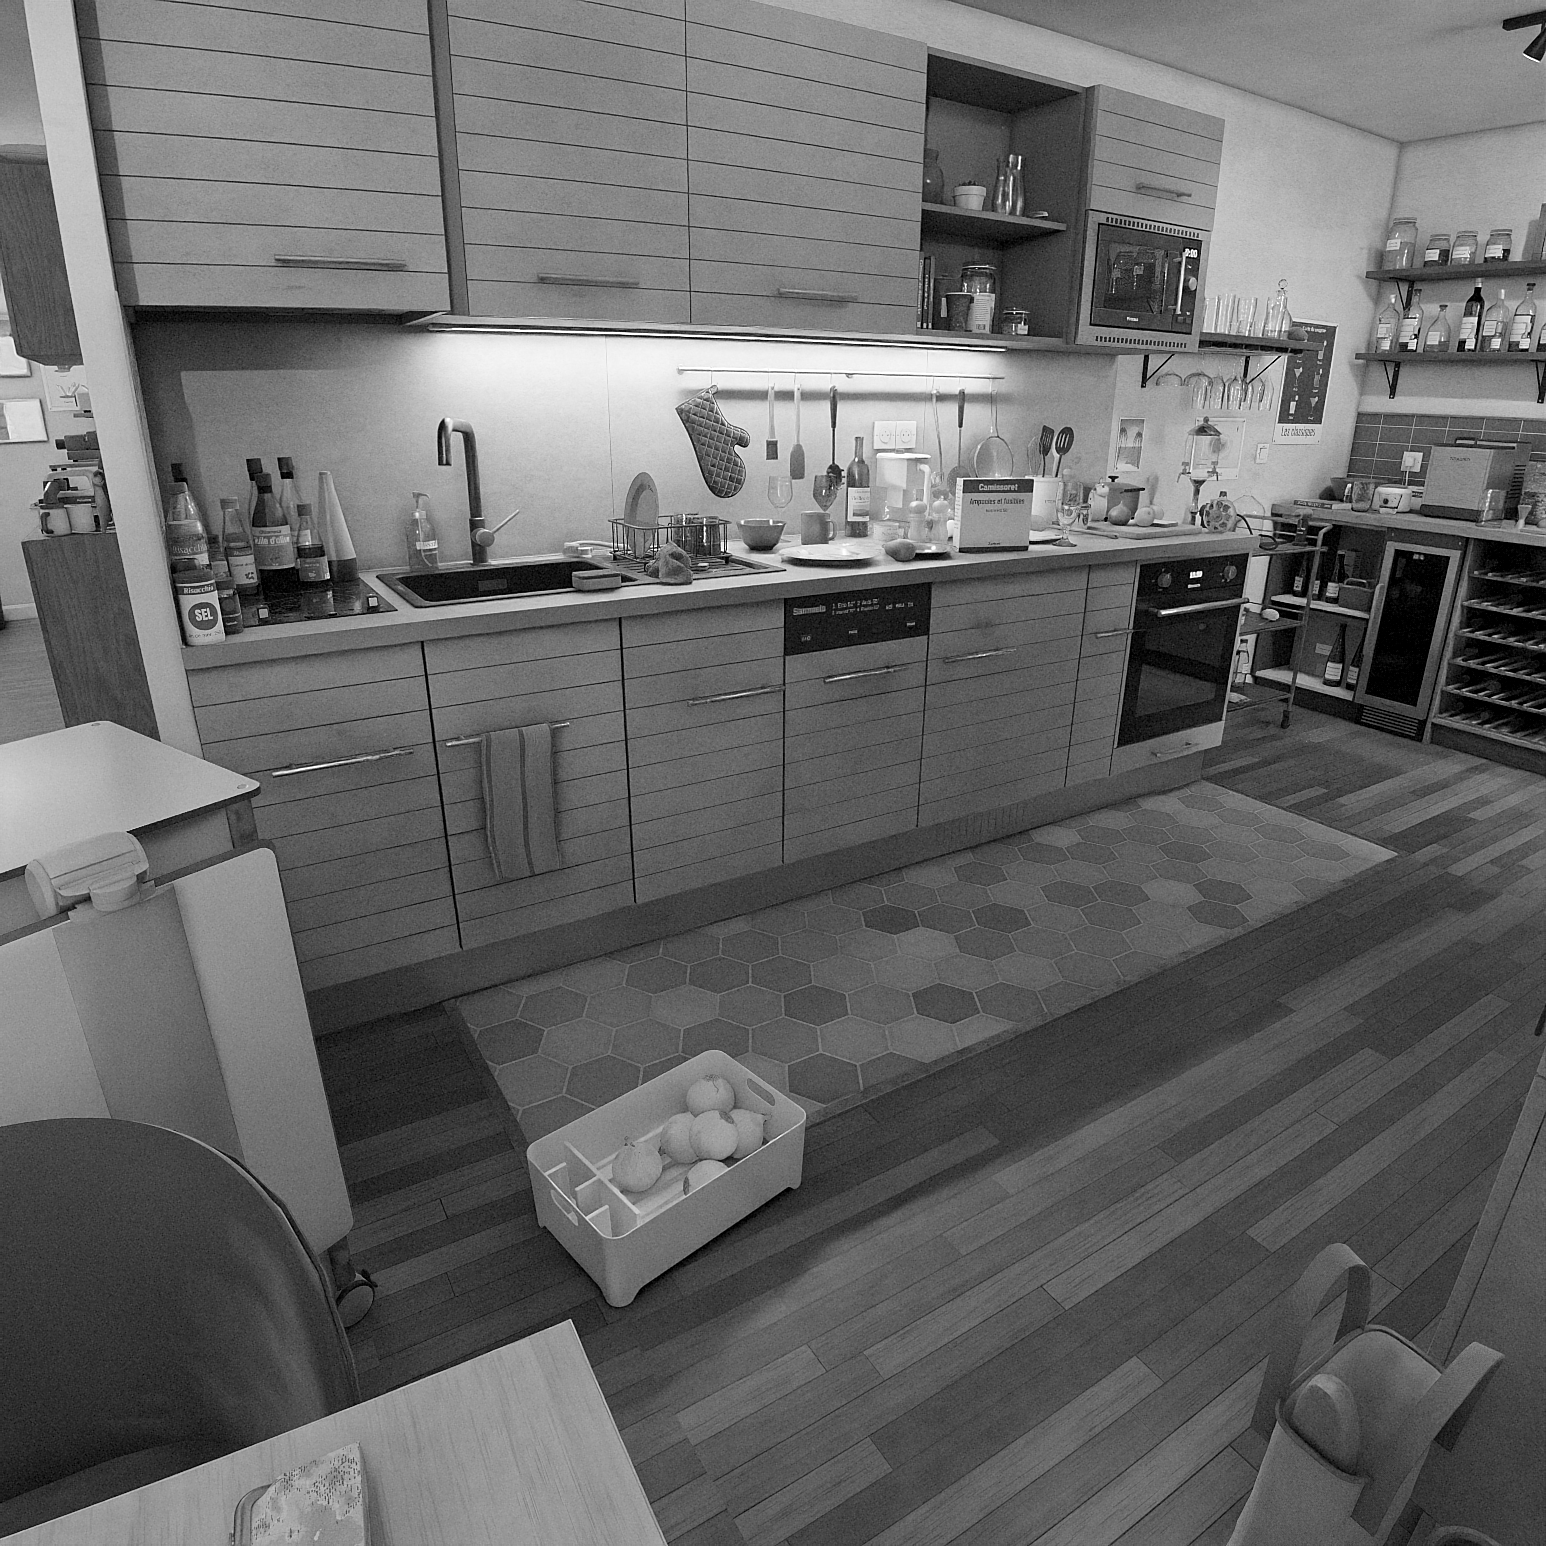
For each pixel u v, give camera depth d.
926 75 2.458
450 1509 0.493
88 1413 0.765
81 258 1.435
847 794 2.587
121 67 1.554
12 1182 0.734
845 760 2.547
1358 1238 1.568
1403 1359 0.930
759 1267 1.533
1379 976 2.313
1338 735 4.036
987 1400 1.316
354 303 1.859
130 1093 0.957
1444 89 3.285
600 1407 0.550
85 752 1.230
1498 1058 2.006
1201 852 2.971
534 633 2.003
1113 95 2.725
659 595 2.103
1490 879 2.790
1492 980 2.288
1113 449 3.648
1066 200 2.850
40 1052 0.890
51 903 0.895
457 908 2.100
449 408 2.389
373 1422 0.537
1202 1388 1.324
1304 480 4.355
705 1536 1.146
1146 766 3.355
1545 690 3.787
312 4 1.666
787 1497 1.192
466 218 1.997
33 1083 0.889
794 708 2.410
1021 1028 2.131
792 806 2.501
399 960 2.065
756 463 2.880
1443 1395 0.768
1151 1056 2.036
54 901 0.895
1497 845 3.011
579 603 2.016
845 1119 1.860
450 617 1.888
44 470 6.057
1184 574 3.049
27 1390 0.741
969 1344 1.400
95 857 0.923
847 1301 1.472
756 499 2.917
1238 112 3.466
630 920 2.422
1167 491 3.880
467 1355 1.376
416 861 2.018
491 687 1.990
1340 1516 0.826
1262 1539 0.898
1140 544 2.923
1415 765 3.698
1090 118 2.740
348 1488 0.473
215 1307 0.771
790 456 2.862
